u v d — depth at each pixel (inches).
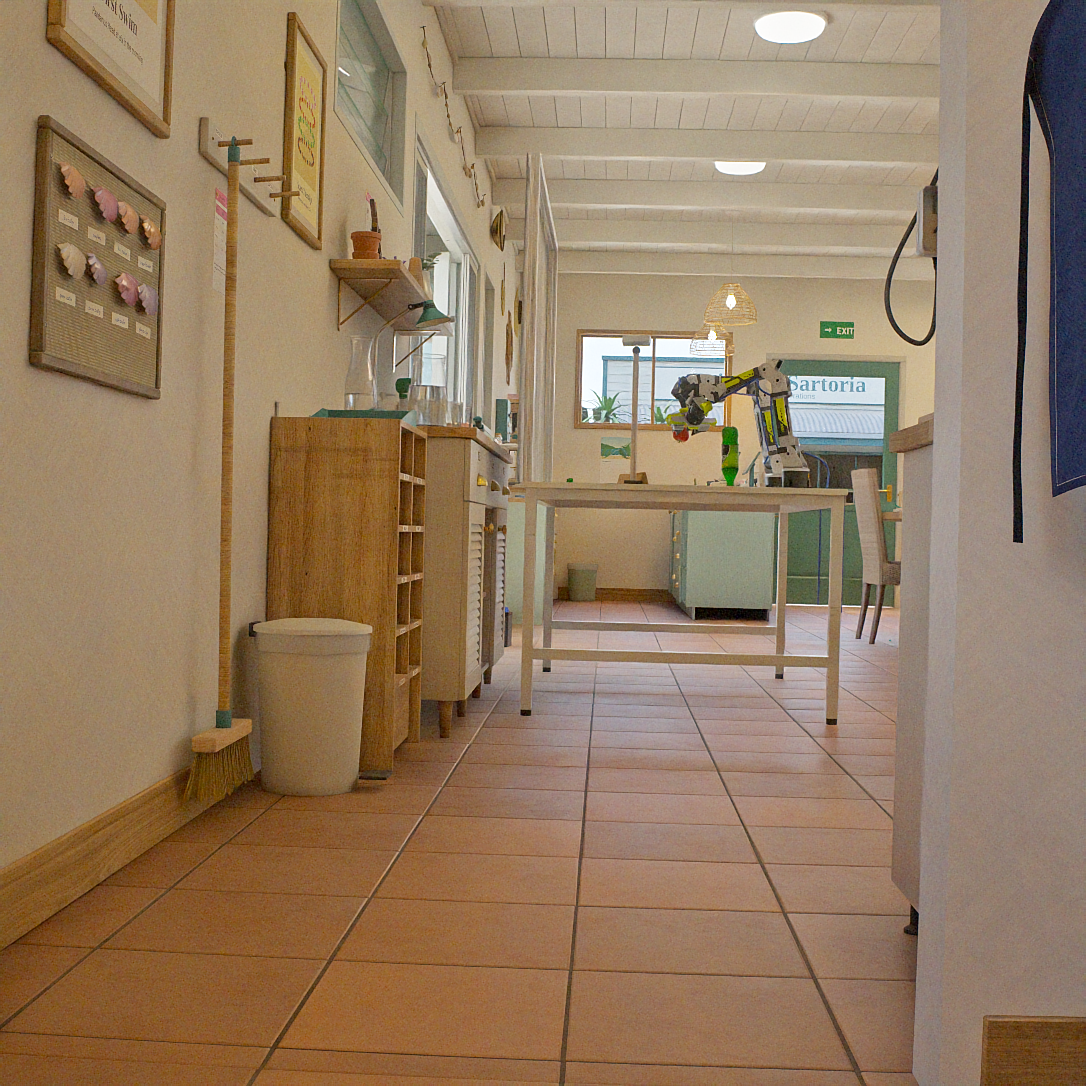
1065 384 51.85
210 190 111.09
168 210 100.70
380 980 71.52
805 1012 68.10
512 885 91.67
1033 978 55.45
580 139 317.98
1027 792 55.43
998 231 55.39
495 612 194.98
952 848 55.57
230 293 109.76
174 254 102.45
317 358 153.98
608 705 189.37
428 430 154.32
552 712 180.62
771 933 81.81
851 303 481.53
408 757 142.18
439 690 154.78
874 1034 65.16
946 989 55.60
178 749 106.61
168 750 104.12
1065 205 53.25
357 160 174.28
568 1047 62.79
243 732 112.89
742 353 483.28
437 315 171.93
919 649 78.34
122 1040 61.81
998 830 55.49
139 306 93.41
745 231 410.29
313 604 132.93
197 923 80.70
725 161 319.13
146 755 99.04
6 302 73.88
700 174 357.20
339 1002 67.95
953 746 55.56
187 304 106.02
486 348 381.29
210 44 109.60
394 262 158.17
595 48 265.25
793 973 74.27
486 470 174.85
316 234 149.14
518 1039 63.62
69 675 84.24
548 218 208.27
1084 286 51.13
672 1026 65.79
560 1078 59.30
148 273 95.02
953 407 56.77
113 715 92.10
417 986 70.73
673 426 202.10
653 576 484.97
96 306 85.42
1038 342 55.34
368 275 162.72
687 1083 58.83
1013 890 55.47
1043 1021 54.97
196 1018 65.01
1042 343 55.33
